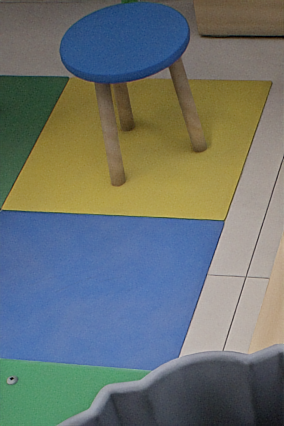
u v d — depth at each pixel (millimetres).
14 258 2565
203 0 2964
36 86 2991
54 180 2727
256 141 2738
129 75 2449
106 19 2589
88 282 2482
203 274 2455
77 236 2585
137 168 2715
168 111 2845
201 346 2330
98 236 2575
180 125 2801
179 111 2839
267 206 2582
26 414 827
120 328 2379
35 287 2494
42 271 2525
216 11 2978
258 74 2913
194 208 2594
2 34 3197
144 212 2611
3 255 2576
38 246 2580
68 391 836
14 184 2745
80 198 2671
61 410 825
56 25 3190
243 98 2838
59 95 2960
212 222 2556
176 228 2558
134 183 2680
